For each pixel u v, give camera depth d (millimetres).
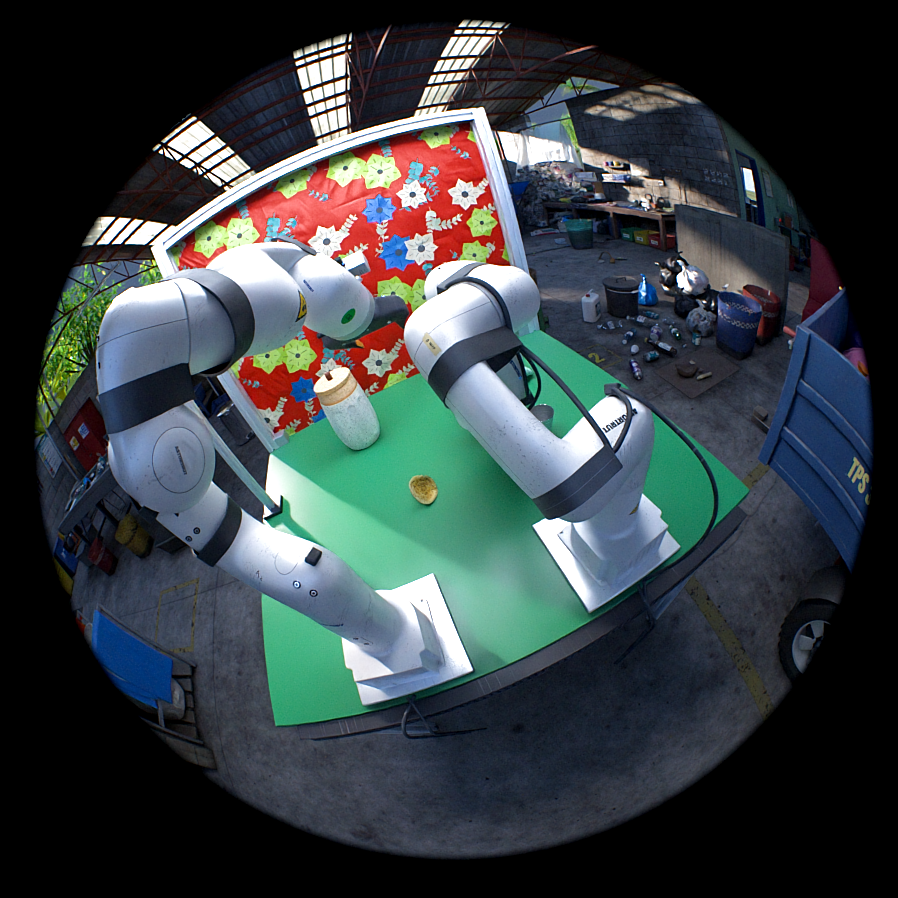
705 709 654
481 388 293
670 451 600
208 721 959
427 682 414
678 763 524
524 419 288
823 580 463
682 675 810
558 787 642
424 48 2258
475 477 705
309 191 652
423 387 1016
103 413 128
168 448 157
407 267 878
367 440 859
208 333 184
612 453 285
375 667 381
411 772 802
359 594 340
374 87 3282
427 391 993
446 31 1777
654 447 621
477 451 759
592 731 787
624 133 3525
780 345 1846
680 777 460
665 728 678
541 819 535
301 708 406
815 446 460
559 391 833
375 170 676
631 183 4315
